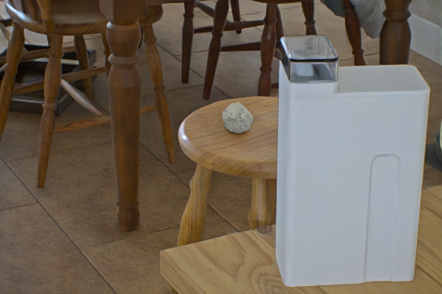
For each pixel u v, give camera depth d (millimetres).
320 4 5065
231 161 2177
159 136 3898
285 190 1398
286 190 1395
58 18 3500
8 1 3616
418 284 1448
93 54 4273
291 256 1423
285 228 1414
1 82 4030
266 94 3797
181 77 4285
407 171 1395
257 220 2224
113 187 3580
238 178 3638
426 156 3772
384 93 1355
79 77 3887
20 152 3785
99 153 3784
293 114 1355
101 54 4536
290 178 1386
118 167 3267
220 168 2188
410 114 1368
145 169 3687
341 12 4135
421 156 1391
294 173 1382
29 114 4044
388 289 1437
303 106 1351
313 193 1394
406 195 1407
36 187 3577
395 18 3474
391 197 1409
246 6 5035
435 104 4143
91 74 3907
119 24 3106
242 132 2289
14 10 3552
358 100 1355
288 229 1411
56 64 3482
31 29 3472
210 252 1511
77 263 3194
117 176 3283
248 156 2191
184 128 2293
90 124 3576
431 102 4158
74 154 3776
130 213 3319
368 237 1427
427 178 3647
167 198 3522
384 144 1379
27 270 3161
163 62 4469
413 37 4587
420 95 1360
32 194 3545
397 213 1415
